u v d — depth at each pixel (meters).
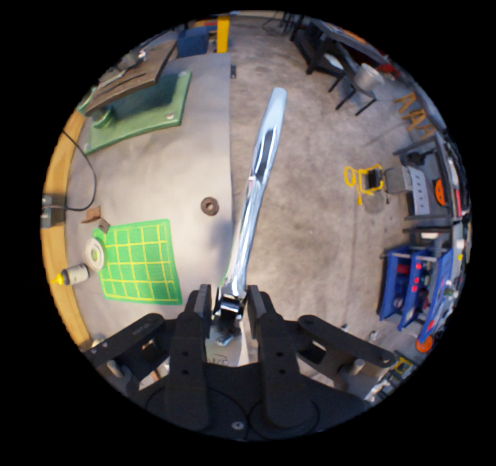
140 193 0.384
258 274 1.329
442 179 0.909
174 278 0.391
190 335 0.062
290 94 1.412
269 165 0.129
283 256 1.359
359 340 0.056
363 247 1.476
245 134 1.337
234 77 1.322
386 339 1.575
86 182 0.347
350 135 1.496
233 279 0.108
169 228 0.393
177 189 0.400
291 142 1.391
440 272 0.667
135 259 0.376
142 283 0.376
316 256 1.399
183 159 0.402
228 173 0.418
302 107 1.424
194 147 0.407
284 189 1.371
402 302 1.400
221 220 0.414
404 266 1.297
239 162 1.326
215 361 0.095
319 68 1.503
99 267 0.340
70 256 0.326
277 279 1.349
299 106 1.419
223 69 0.420
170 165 0.397
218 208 0.389
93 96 0.170
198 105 0.408
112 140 0.341
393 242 1.554
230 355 0.097
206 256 0.407
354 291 1.458
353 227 1.460
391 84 1.837
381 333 1.547
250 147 1.341
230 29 1.341
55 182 0.250
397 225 1.571
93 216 0.350
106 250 0.357
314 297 1.392
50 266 0.216
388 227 1.541
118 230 0.369
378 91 1.686
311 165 1.411
